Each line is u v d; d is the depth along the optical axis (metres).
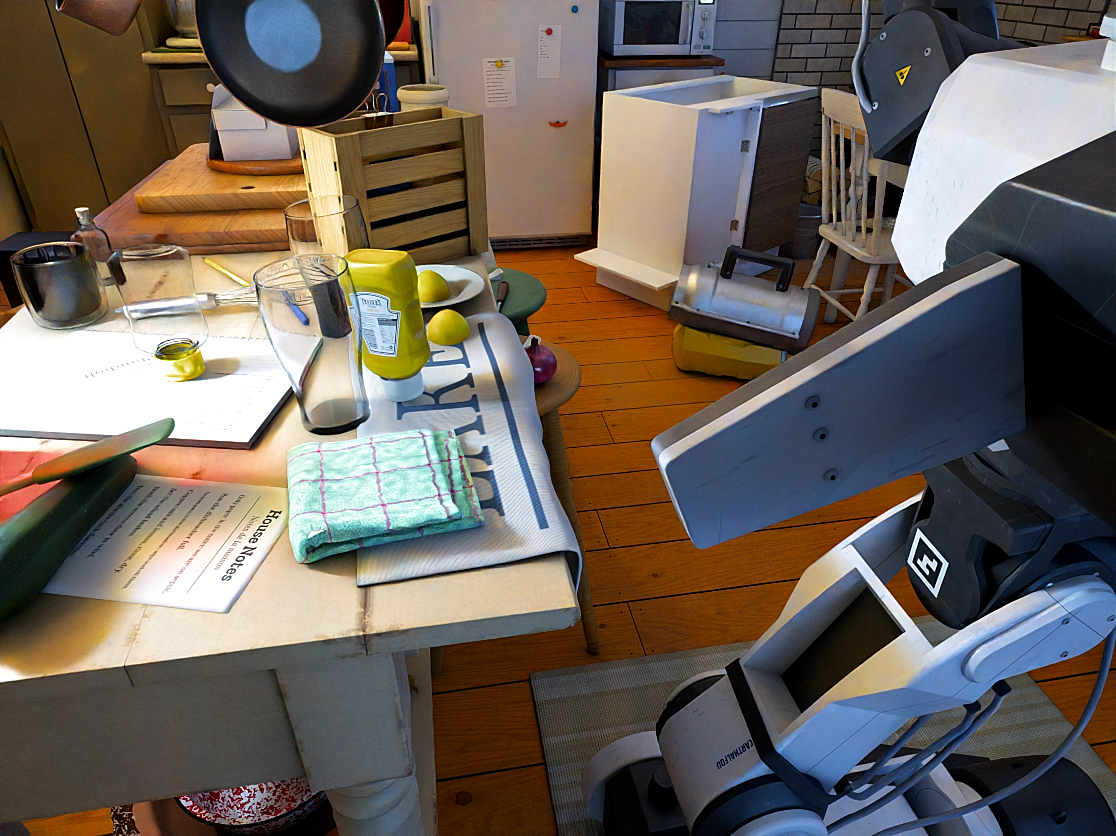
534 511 0.604
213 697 0.556
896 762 1.029
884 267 3.614
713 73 3.674
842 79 4.247
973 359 0.116
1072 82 0.461
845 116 2.354
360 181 0.946
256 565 0.556
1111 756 1.416
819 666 0.759
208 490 0.631
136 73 3.255
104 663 0.479
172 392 0.752
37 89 3.220
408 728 0.643
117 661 0.480
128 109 3.322
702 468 0.115
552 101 3.341
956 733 0.682
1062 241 0.101
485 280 1.039
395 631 0.505
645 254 3.115
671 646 1.629
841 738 0.711
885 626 0.714
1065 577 0.622
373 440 0.666
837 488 0.124
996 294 0.111
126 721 0.553
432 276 0.955
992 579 0.646
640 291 3.214
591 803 1.216
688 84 3.204
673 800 1.099
